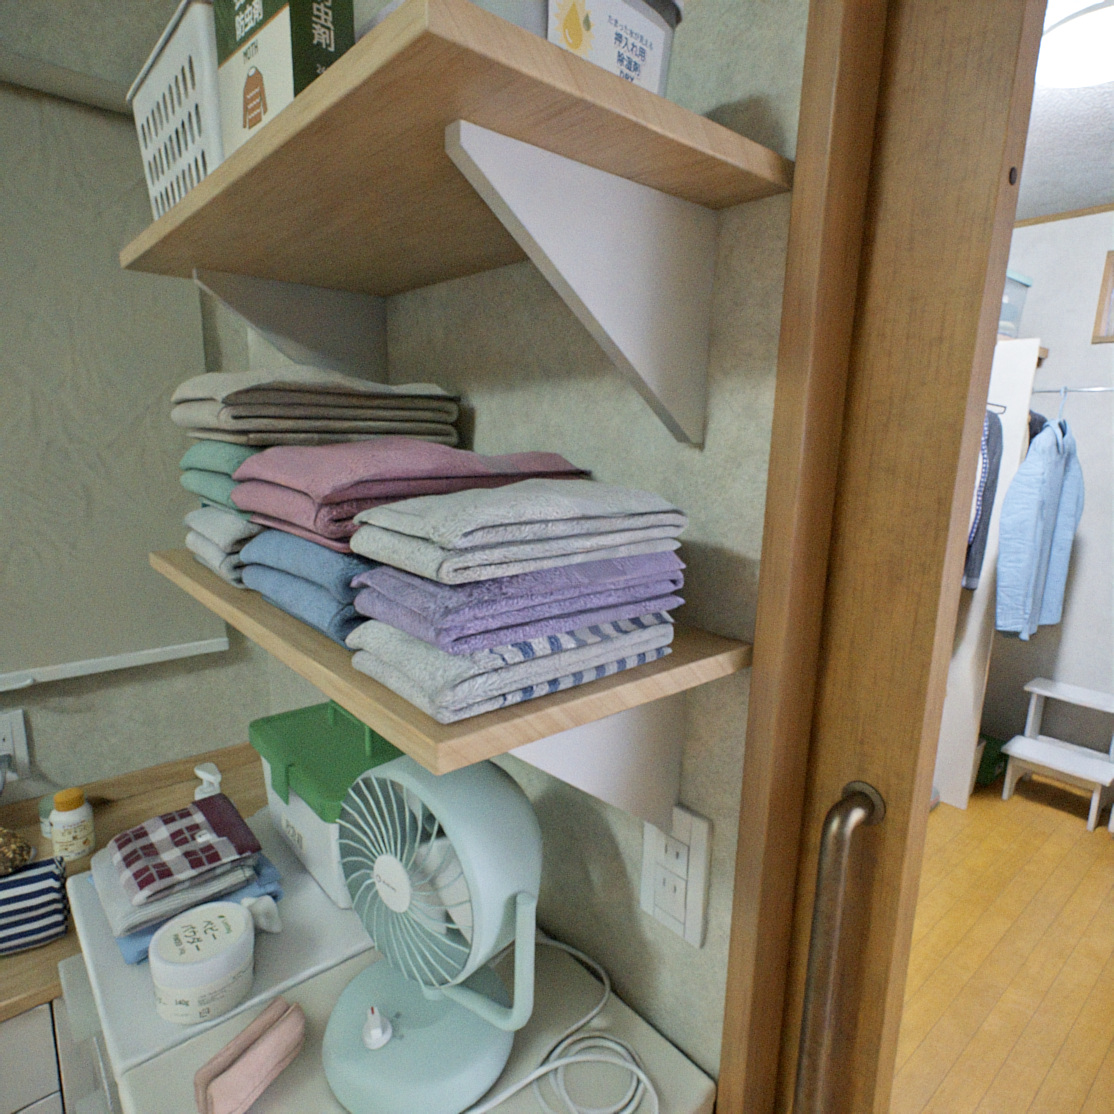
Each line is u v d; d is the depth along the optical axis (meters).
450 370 0.805
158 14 1.144
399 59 0.312
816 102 0.438
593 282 0.447
